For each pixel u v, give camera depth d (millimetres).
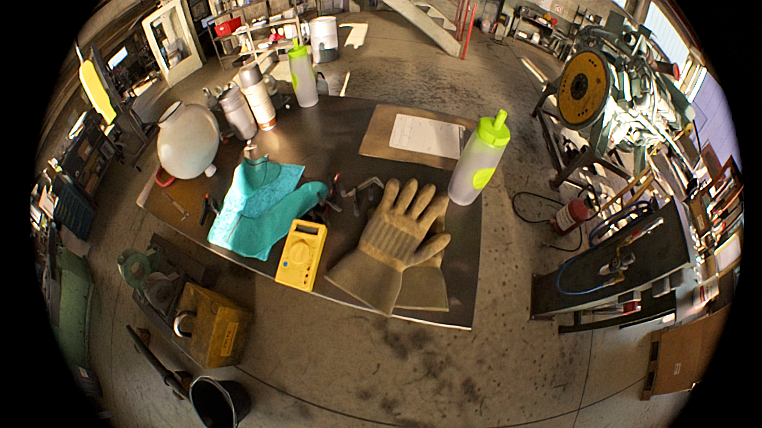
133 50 3640
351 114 616
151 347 728
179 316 583
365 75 2227
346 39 2966
